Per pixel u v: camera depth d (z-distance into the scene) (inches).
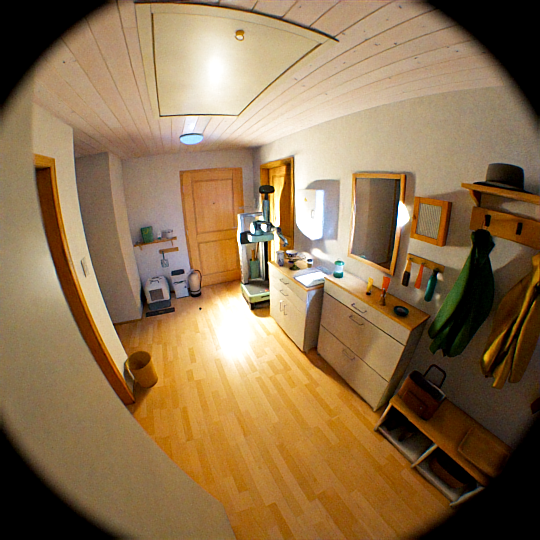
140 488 9.25
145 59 22.40
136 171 108.64
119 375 56.20
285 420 58.74
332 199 75.90
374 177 55.25
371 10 13.28
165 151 105.45
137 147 83.49
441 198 38.99
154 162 111.54
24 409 4.00
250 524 28.42
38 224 7.63
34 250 7.21
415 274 50.00
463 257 36.58
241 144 111.51
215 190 133.07
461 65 17.69
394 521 23.87
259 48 24.90
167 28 16.61
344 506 30.96
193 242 138.55
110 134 55.81
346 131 60.56
